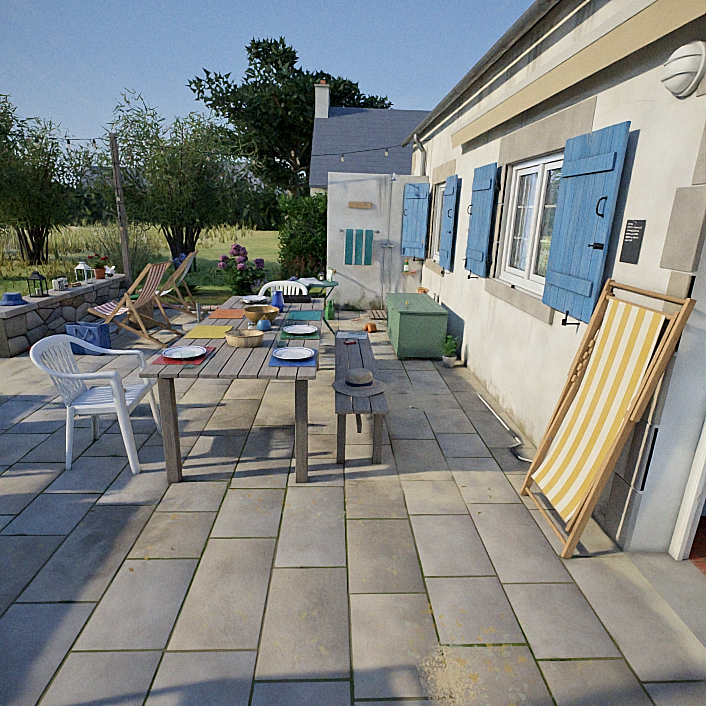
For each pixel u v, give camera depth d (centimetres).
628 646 181.9
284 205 1021.9
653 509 226.8
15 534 231.7
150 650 174.2
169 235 1168.4
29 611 188.5
